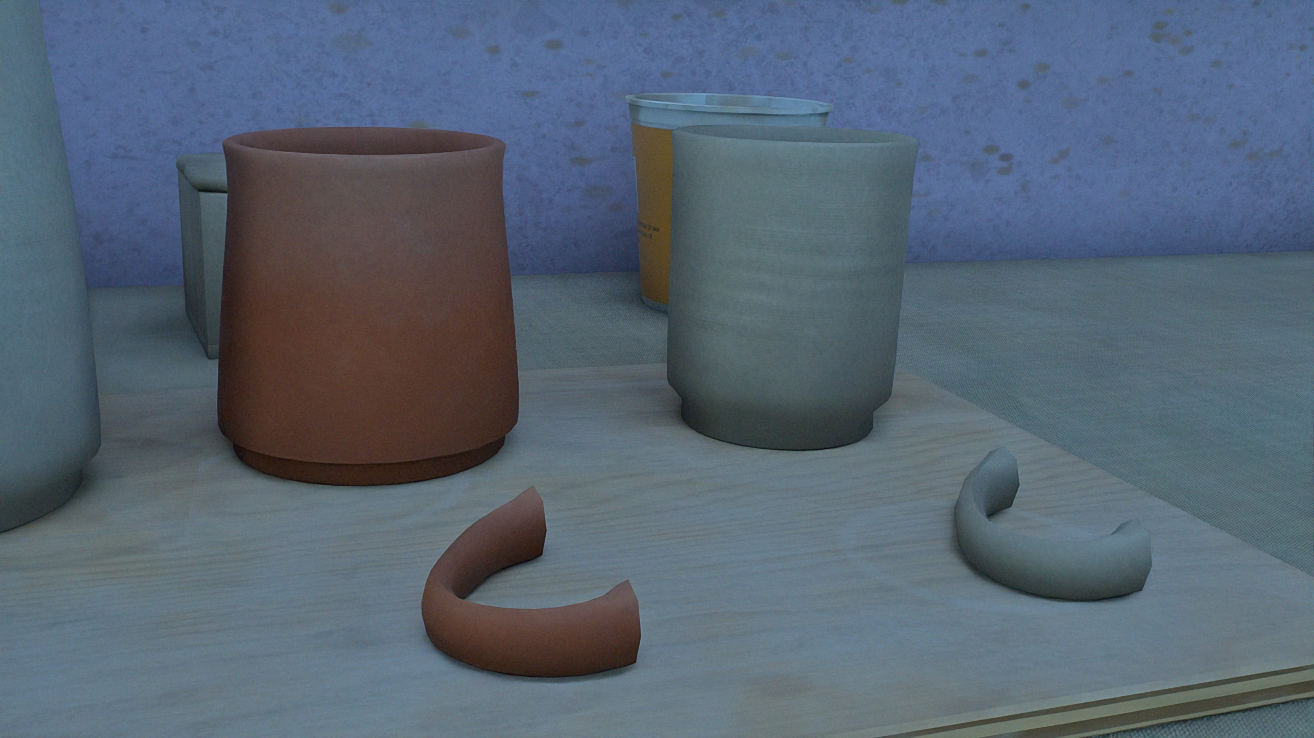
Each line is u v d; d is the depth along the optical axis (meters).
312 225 0.391
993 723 0.292
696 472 0.436
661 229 0.707
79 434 0.382
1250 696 0.318
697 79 0.818
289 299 0.396
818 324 0.444
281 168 0.389
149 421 0.466
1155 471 0.493
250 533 0.372
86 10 0.693
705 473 0.435
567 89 0.792
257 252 0.400
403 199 0.393
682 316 0.467
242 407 0.412
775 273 0.439
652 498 0.411
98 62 0.702
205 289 0.583
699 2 0.806
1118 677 0.309
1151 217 0.965
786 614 0.335
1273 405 0.588
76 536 0.365
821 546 0.379
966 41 0.876
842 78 0.852
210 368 0.579
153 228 0.733
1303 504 0.464
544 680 0.297
